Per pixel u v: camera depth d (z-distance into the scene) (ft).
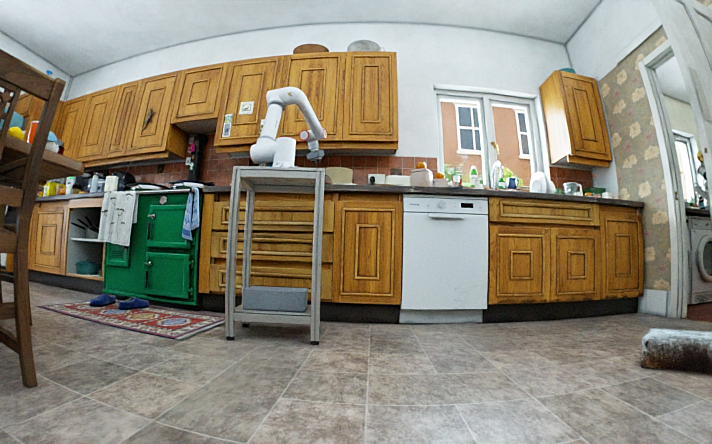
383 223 6.414
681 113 8.133
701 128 2.587
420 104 8.764
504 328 5.653
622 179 6.782
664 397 1.821
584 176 8.223
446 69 8.824
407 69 8.897
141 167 9.181
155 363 3.001
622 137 6.613
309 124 6.395
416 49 8.949
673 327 4.047
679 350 2.289
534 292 6.075
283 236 6.518
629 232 6.007
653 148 5.470
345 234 6.443
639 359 2.907
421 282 6.298
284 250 6.516
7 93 1.438
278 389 2.792
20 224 1.776
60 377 2.036
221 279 6.521
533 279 6.102
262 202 6.615
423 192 6.341
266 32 9.368
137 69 9.677
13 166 1.869
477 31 8.900
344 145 7.767
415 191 6.346
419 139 8.667
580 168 8.279
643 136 5.776
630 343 3.641
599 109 7.260
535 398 2.432
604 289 5.942
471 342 4.718
